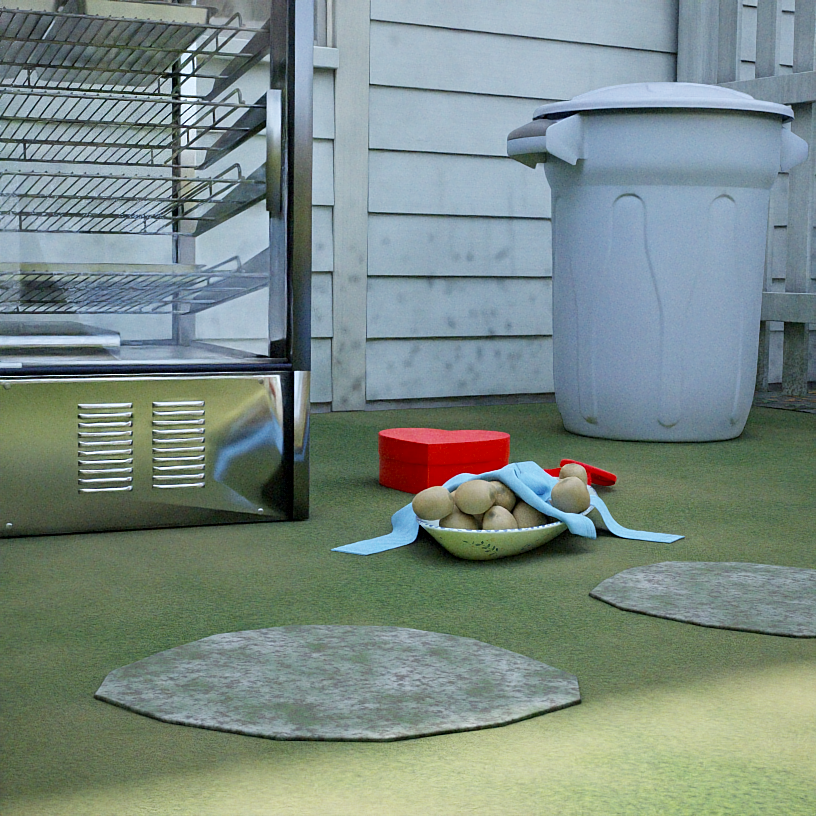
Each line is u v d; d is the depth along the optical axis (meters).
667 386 2.896
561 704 1.183
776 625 1.450
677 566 1.724
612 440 2.964
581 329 2.965
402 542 1.855
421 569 1.706
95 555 1.759
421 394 3.557
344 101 3.379
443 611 1.504
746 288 2.935
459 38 3.531
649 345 2.892
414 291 3.528
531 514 1.829
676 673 1.290
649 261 2.872
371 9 3.395
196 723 1.122
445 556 1.783
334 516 2.047
